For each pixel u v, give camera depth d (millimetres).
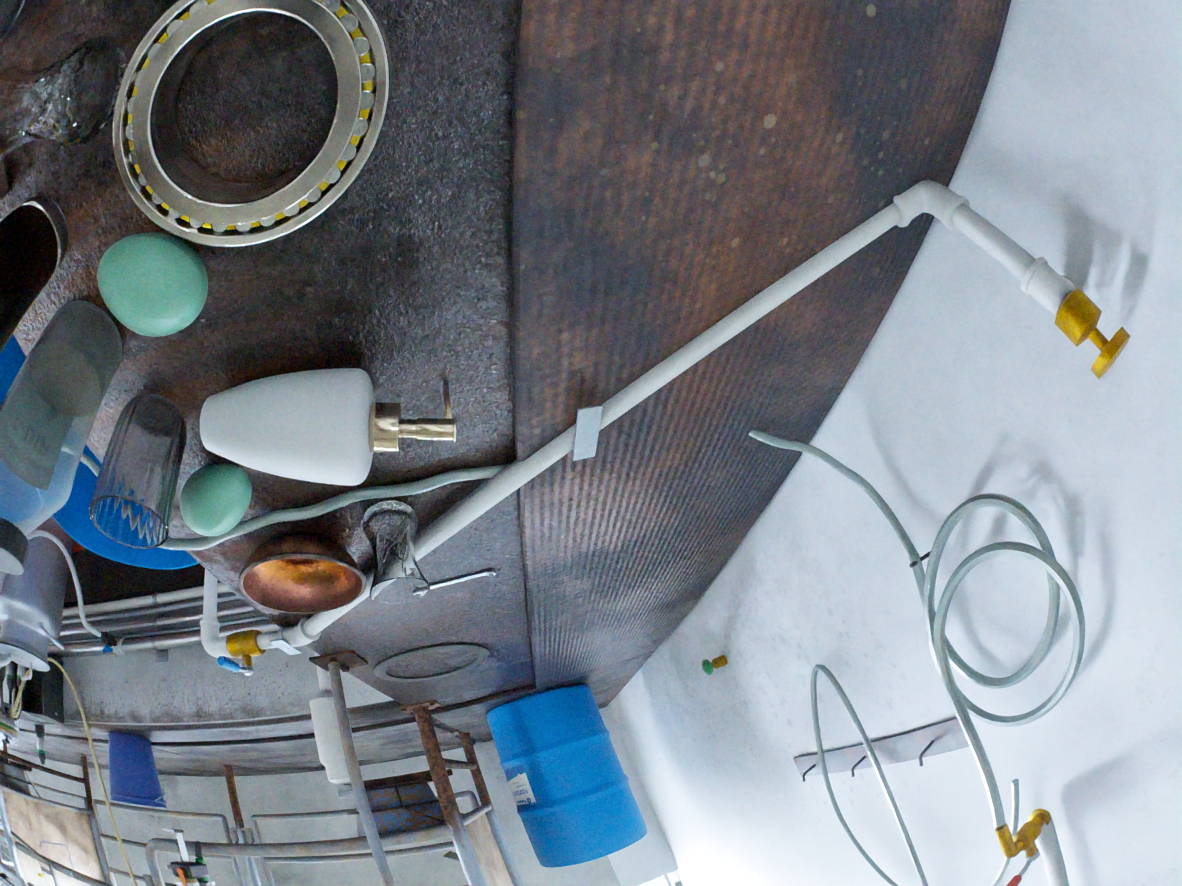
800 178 296
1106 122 155
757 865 1051
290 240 225
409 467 421
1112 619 244
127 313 154
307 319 270
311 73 157
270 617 544
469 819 1126
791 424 584
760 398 509
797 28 197
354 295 273
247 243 184
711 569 955
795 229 334
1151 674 183
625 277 323
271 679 1105
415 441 399
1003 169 285
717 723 1189
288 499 389
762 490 719
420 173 230
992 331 360
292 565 467
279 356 280
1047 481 325
